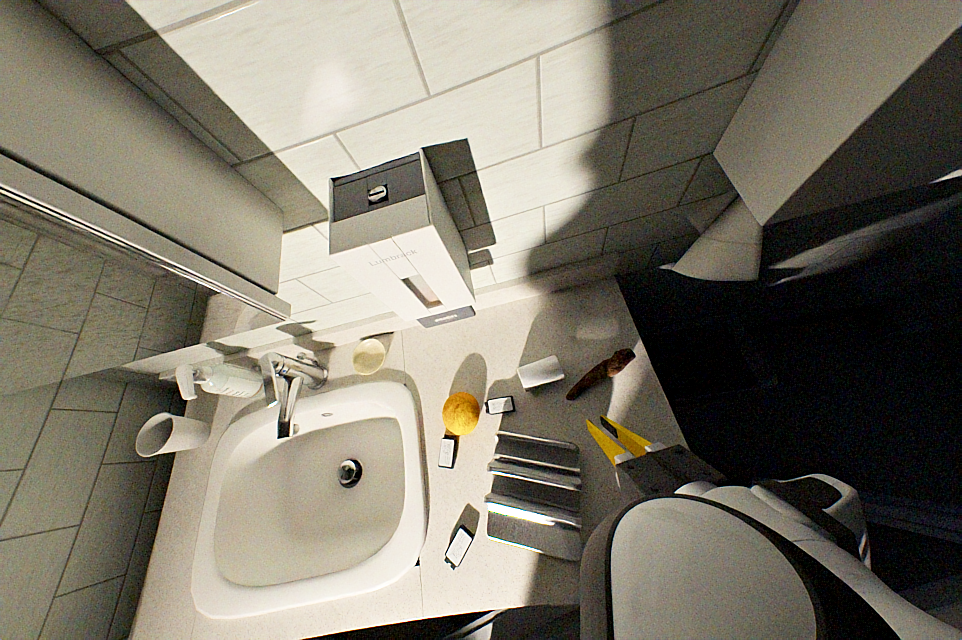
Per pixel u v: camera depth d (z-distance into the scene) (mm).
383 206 354
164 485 843
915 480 1121
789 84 335
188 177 304
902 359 1230
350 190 375
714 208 477
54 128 228
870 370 1235
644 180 475
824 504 256
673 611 136
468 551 577
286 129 331
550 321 688
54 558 673
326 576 609
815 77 312
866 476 1143
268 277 363
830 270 889
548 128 374
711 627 129
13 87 217
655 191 501
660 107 378
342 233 349
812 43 310
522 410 637
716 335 1120
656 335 1106
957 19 233
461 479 619
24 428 670
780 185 366
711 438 1256
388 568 587
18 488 651
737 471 1208
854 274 939
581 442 595
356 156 366
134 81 285
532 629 1068
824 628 125
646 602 141
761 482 273
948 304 1054
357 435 832
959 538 620
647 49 322
